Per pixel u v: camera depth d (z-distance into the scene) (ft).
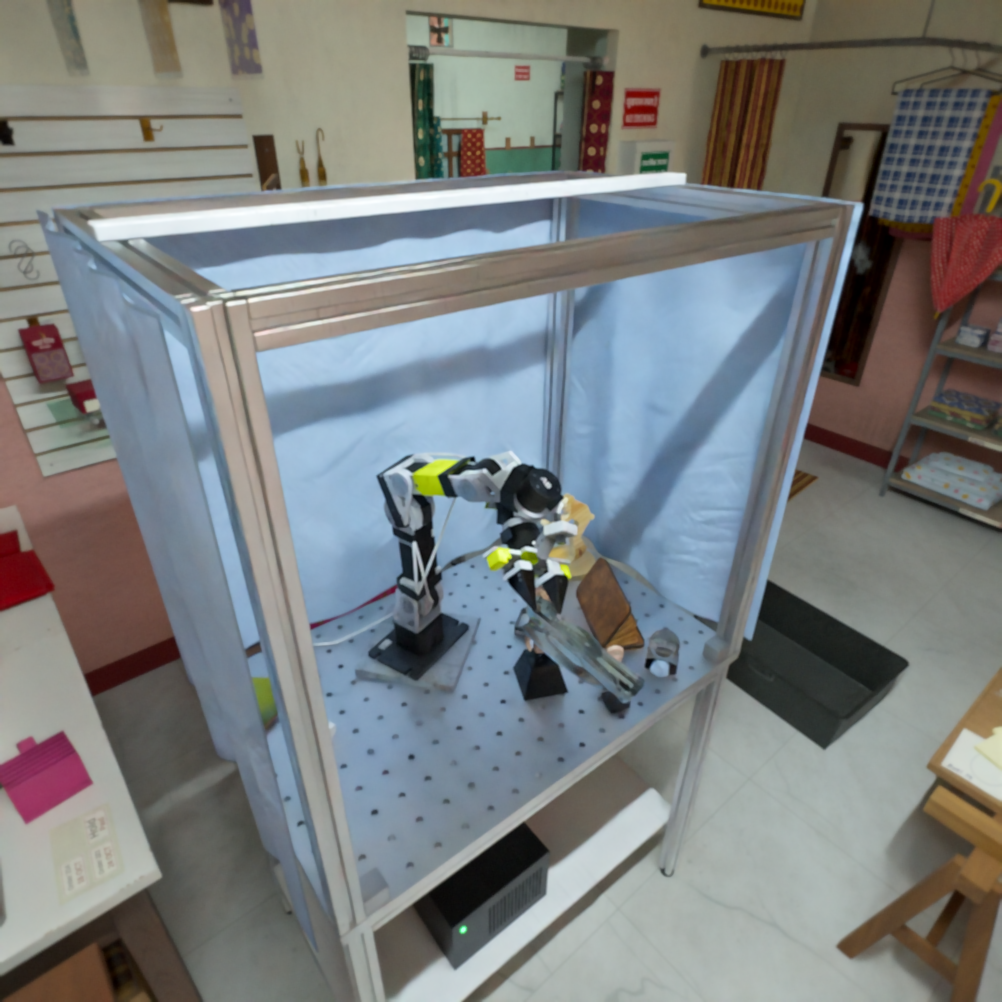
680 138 10.161
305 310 1.679
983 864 4.198
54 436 6.294
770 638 8.586
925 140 8.744
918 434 11.919
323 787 2.522
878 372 12.095
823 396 13.037
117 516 7.033
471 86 23.465
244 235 3.398
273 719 3.977
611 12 8.440
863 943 5.213
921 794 6.675
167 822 6.366
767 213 2.836
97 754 3.929
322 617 4.757
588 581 4.867
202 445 3.764
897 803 6.588
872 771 6.900
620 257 2.325
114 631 7.531
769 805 6.560
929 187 8.851
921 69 10.150
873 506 11.401
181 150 6.047
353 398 4.212
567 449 5.419
